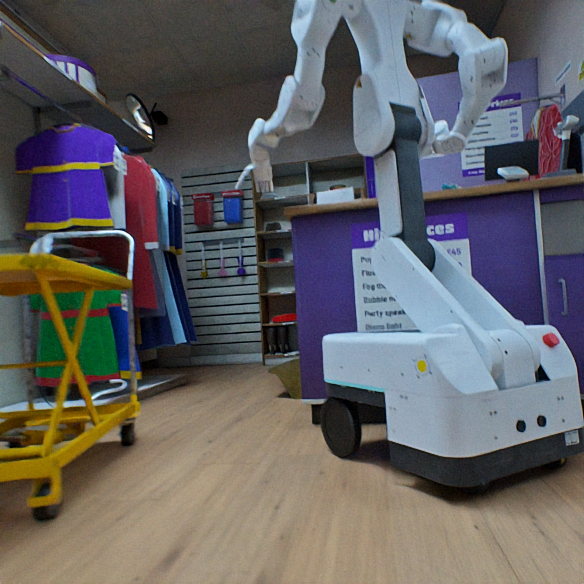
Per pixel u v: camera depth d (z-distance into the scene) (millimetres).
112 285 1636
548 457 1172
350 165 4560
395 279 1400
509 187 1728
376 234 1830
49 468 1114
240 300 4772
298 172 4666
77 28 3916
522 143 2008
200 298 4850
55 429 1200
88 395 1408
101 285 1528
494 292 1746
